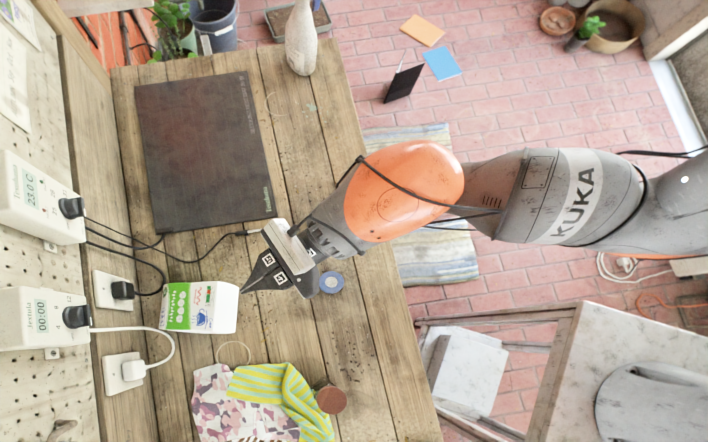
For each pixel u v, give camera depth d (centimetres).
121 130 73.4
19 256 39.6
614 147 168.0
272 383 63.3
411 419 63.6
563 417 62.0
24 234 41.2
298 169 71.9
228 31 160.1
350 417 63.7
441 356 129.4
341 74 75.6
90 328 50.5
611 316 64.9
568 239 40.1
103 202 60.8
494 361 126.8
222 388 61.5
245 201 70.3
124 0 68.3
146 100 74.2
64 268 47.5
